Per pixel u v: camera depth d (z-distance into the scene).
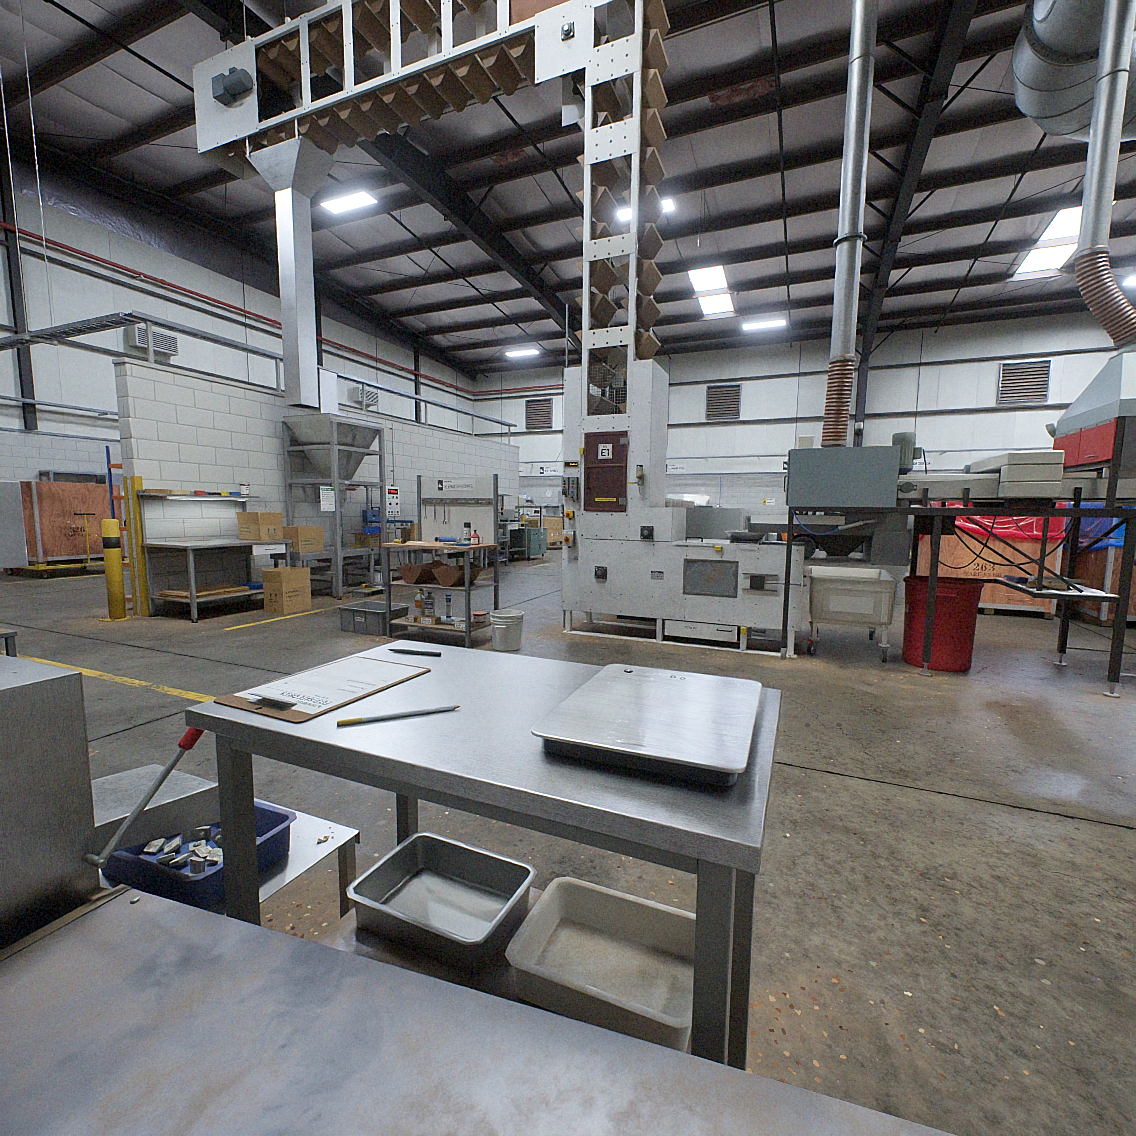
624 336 4.809
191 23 7.936
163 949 0.767
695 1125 0.479
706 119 10.153
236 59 6.288
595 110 4.981
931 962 1.469
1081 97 5.591
